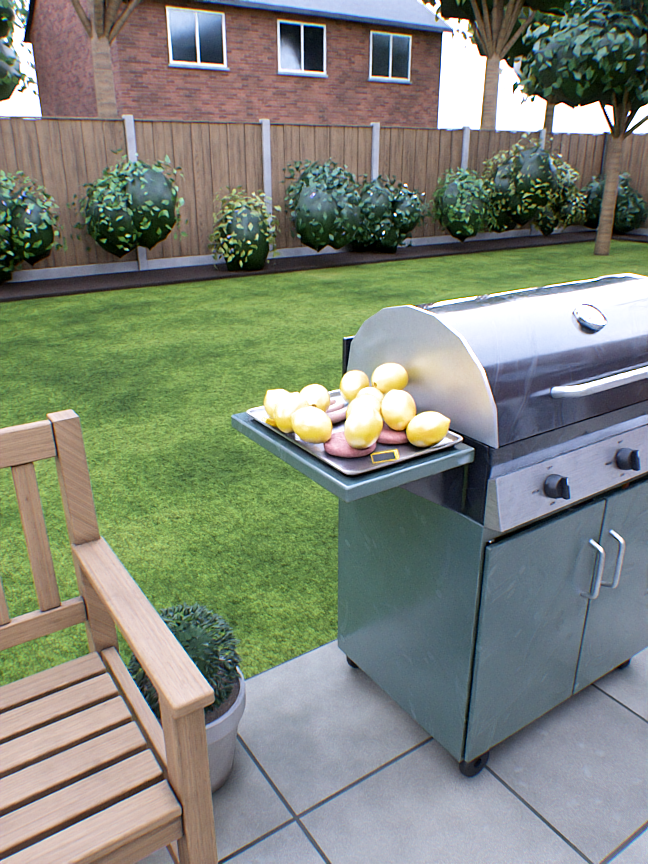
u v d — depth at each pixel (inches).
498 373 49.21
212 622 59.09
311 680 74.86
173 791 42.48
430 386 53.16
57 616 53.57
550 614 59.80
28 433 49.24
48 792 42.80
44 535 51.83
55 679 51.61
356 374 57.36
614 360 56.02
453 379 50.85
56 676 51.91
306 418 47.87
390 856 55.78
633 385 57.27
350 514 66.58
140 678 55.68
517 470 50.66
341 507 67.72
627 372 52.97
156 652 41.43
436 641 59.21
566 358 53.16
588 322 55.58
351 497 44.18
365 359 59.52
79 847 38.88
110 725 47.56
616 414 56.88
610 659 69.65
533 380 50.84
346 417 50.83
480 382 48.60
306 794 61.33
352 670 76.31
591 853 55.89
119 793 42.33
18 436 48.90
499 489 49.26
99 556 51.48
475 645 55.73
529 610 57.58
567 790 61.57
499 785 62.13
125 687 52.04
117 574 49.24
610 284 63.78
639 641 72.33
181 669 40.05
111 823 40.32
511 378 49.75
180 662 40.61
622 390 56.50
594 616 64.65
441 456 48.33
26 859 38.18
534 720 69.36
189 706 37.80
